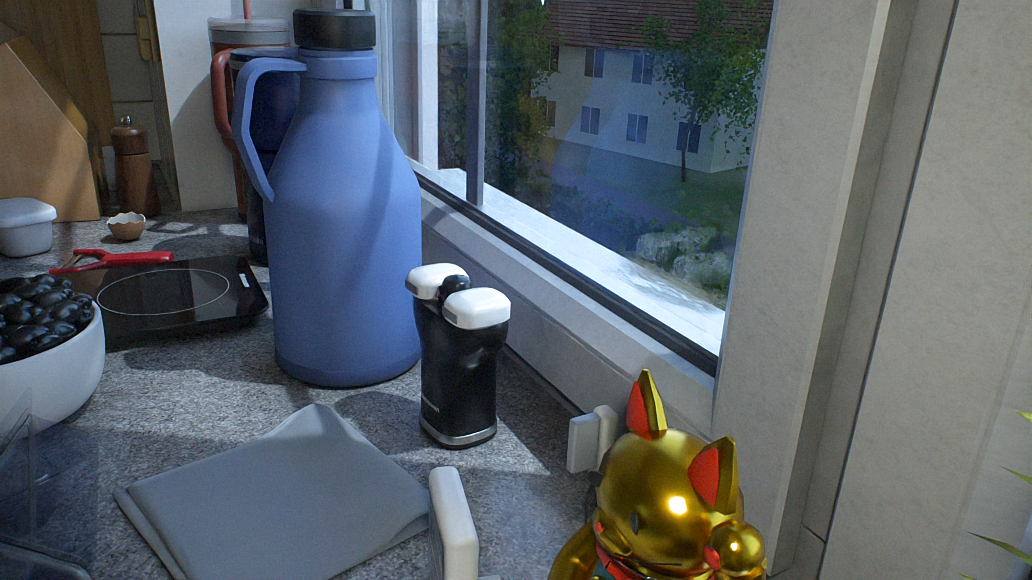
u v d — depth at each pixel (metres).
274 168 0.575
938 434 0.293
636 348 0.483
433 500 0.380
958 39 0.265
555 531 0.460
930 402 0.294
